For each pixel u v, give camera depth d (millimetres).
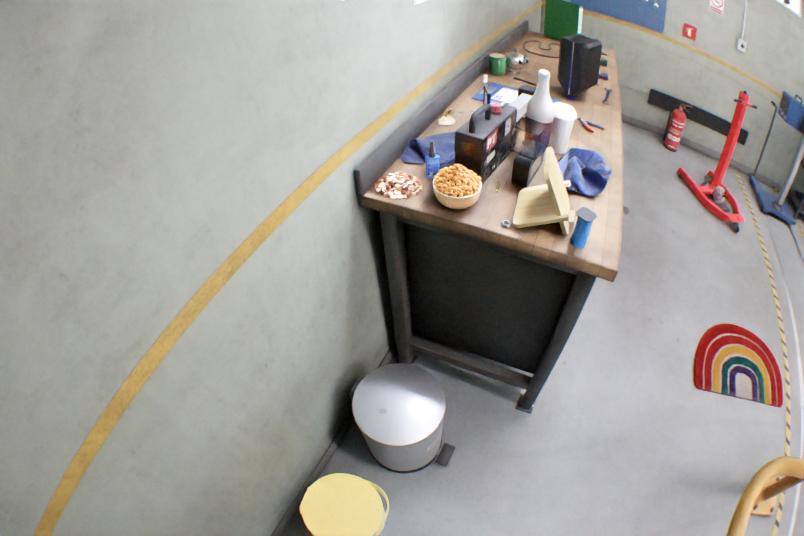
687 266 1935
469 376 1629
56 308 359
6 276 271
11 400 279
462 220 943
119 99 371
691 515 991
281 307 881
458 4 1228
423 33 1072
